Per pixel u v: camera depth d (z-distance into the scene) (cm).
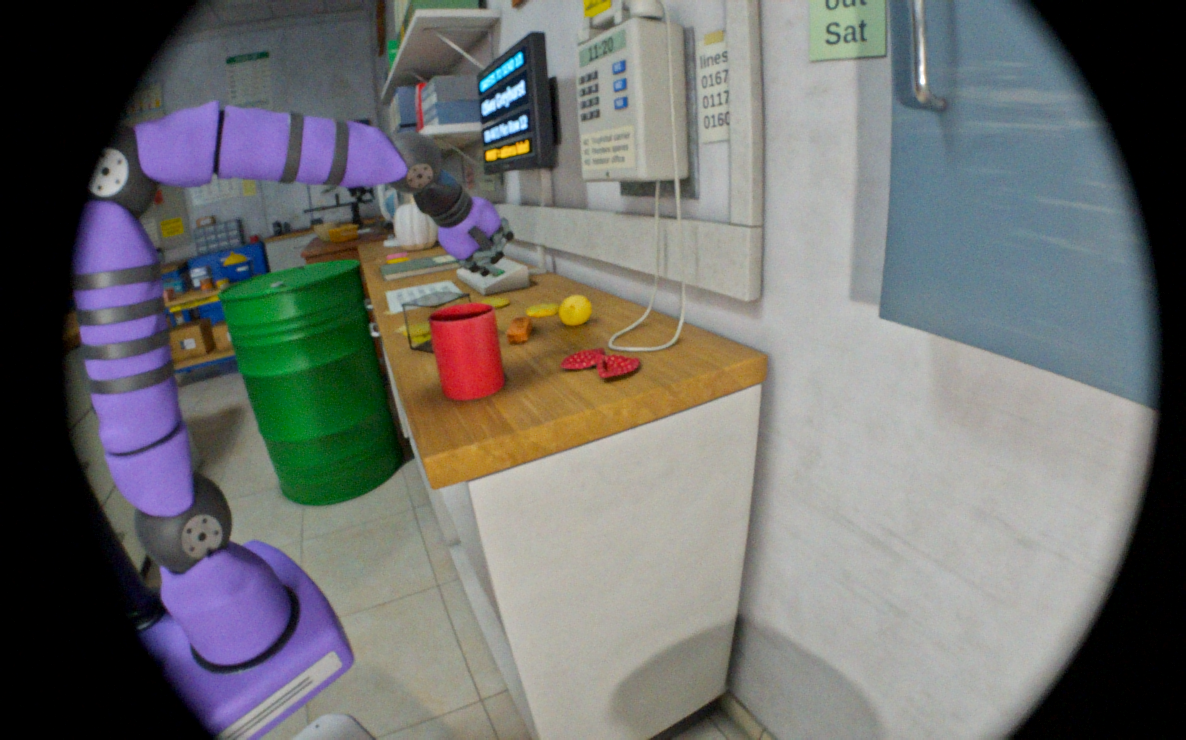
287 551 151.0
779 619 76.3
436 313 58.1
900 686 54.2
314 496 175.7
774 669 80.0
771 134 56.8
